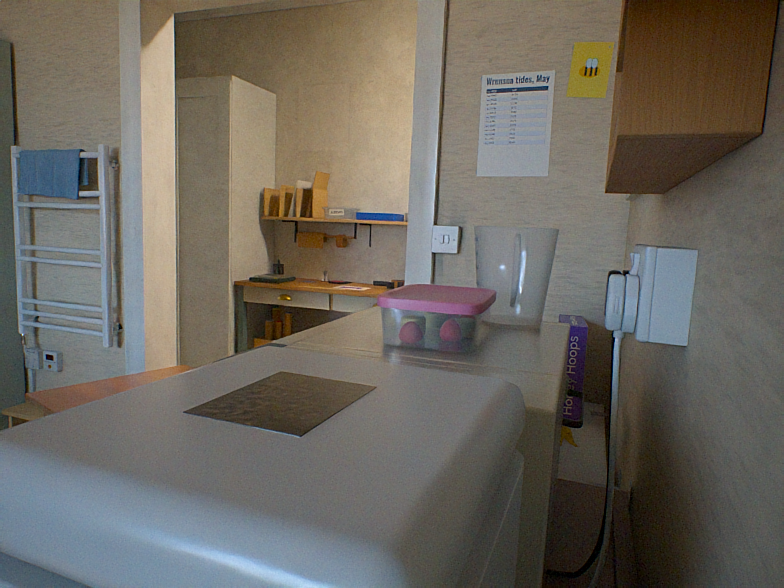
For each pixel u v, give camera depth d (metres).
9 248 2.302
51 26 2.170
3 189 2.258
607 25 1.457
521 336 0.712
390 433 0.258
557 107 1.523
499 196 1.606
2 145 2.239
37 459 0.219
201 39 4.038
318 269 3.882
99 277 2.215
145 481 0.202
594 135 1.496
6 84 2.234
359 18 3.581
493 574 0.262
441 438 0.255
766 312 0.265
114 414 0.267
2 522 0.212
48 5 2.164
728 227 0.356
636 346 0.925
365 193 3.693
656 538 0.535
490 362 0.563
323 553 0.166
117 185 2.131
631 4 0.311
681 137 0.317
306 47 3.739
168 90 2.153
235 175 3.506
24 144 2.291
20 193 2.208
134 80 2.028
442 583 0.176
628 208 1.484
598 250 1.523
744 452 0.280
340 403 0.297
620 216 1.494
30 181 2.177
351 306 3.282
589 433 1.302
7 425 2.357
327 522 0.179
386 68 3.550
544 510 0.428
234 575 0.171
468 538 0.210
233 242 3.544
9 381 2.349
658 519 0.533
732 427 0.306
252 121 3.626
